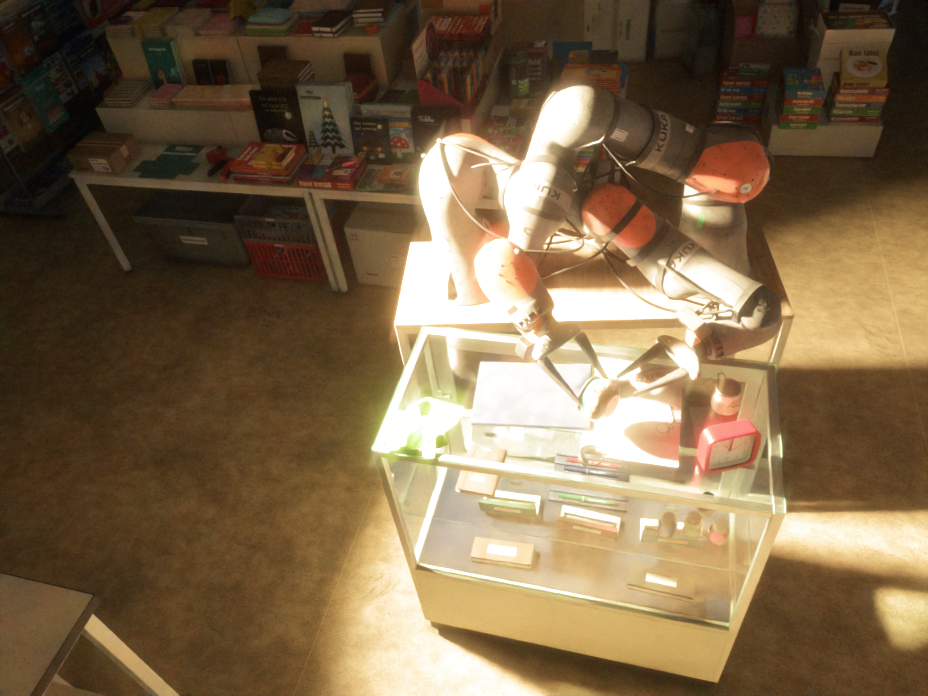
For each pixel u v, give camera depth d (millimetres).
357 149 3268
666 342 1623
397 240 3400
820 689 2115
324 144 3316
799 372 2969
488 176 1832
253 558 2620
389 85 3393
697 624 1874
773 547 2442
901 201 3695
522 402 1709
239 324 3553
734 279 1566
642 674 2197
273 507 2768
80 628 1578
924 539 2406
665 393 1693
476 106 3157
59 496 2914
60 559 2703
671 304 1949
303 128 3341
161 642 2430
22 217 4496
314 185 3180
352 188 3141
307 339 3424
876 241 3496
